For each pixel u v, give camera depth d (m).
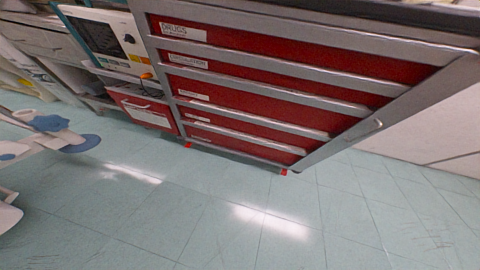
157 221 0.568
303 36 0.241
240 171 0.814
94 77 1.246
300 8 0.221
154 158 0.802
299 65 0.283
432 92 0.252
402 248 0.615
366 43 0.226
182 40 0.322
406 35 0.213
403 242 0.635
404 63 0.253
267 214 0.648
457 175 1.059
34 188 0.599
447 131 0.803
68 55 0.546
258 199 0.698
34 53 0.596
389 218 0.716
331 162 0.979
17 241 0.470
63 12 0.376
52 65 0.735
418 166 1.078
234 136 0.587
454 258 0.613
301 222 0.641
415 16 0.191
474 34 0.191
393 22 0.204
